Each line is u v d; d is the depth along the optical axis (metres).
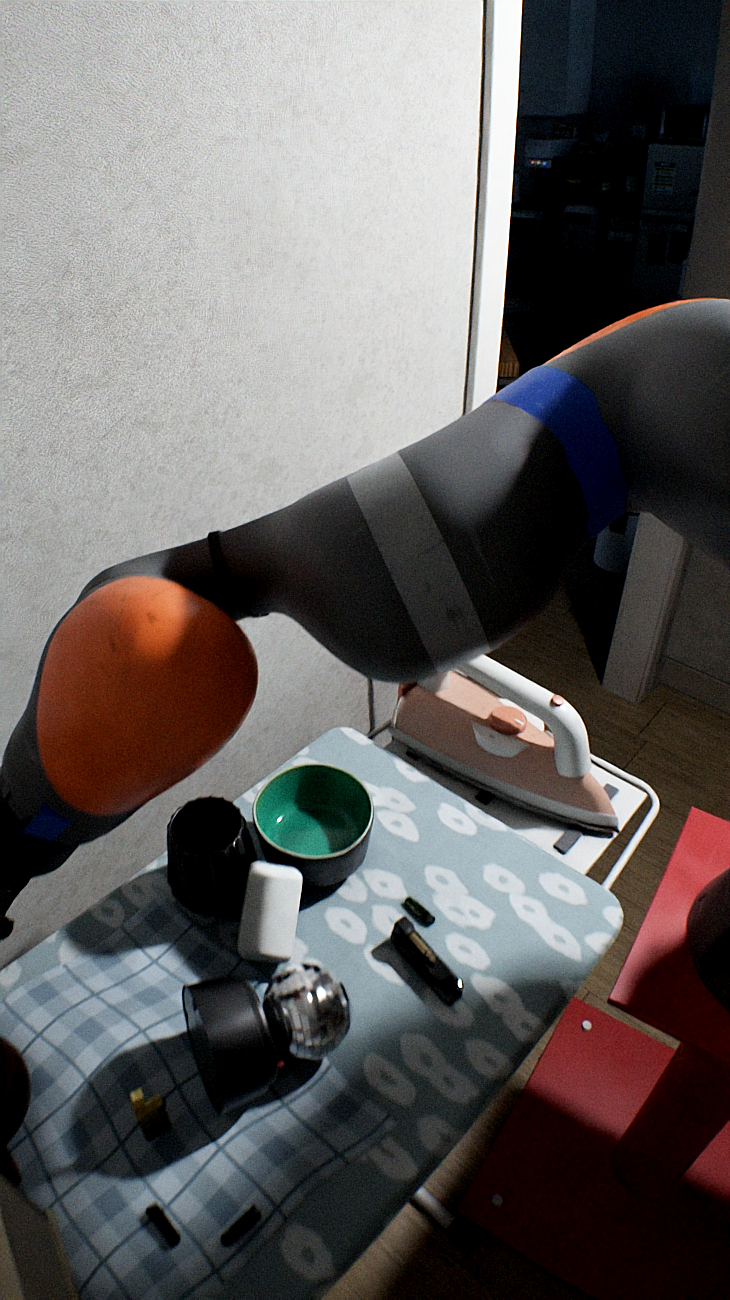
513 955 0.684
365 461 0.886
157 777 0.466
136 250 0.586
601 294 4.657
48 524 0.623
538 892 0.737
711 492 0.378
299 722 0.992
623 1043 1.391
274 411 0.754
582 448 0.443
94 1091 0.600
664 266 4.232
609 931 0.697
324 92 0.650
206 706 0.438
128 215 0.570
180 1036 0.638
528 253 4.105
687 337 0.406
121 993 0.673
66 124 0.511
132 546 0.692
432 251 0.831
